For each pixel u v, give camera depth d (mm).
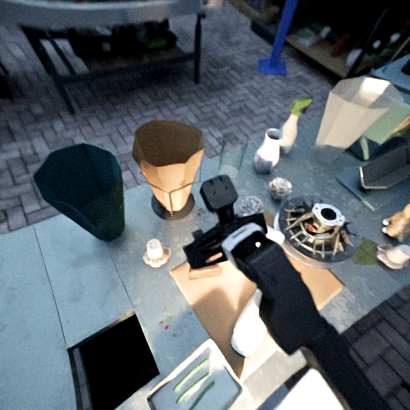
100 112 2658
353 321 769
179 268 818
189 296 771
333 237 848
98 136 2453
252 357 694
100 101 2760
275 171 1100
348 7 3295
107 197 624
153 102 2827
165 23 3171
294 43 3389
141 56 2648
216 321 737
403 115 991
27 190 2040
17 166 2167
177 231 896
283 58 3590
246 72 3328
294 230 888
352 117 1136
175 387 639
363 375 312
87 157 737
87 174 765
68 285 768
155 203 946
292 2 2902
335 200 1029
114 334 1329
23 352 676
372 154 1135
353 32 3306
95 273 793
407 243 937
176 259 835
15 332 698
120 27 2890
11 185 2057
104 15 2116
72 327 707
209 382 655
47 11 1976
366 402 305
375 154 1157
